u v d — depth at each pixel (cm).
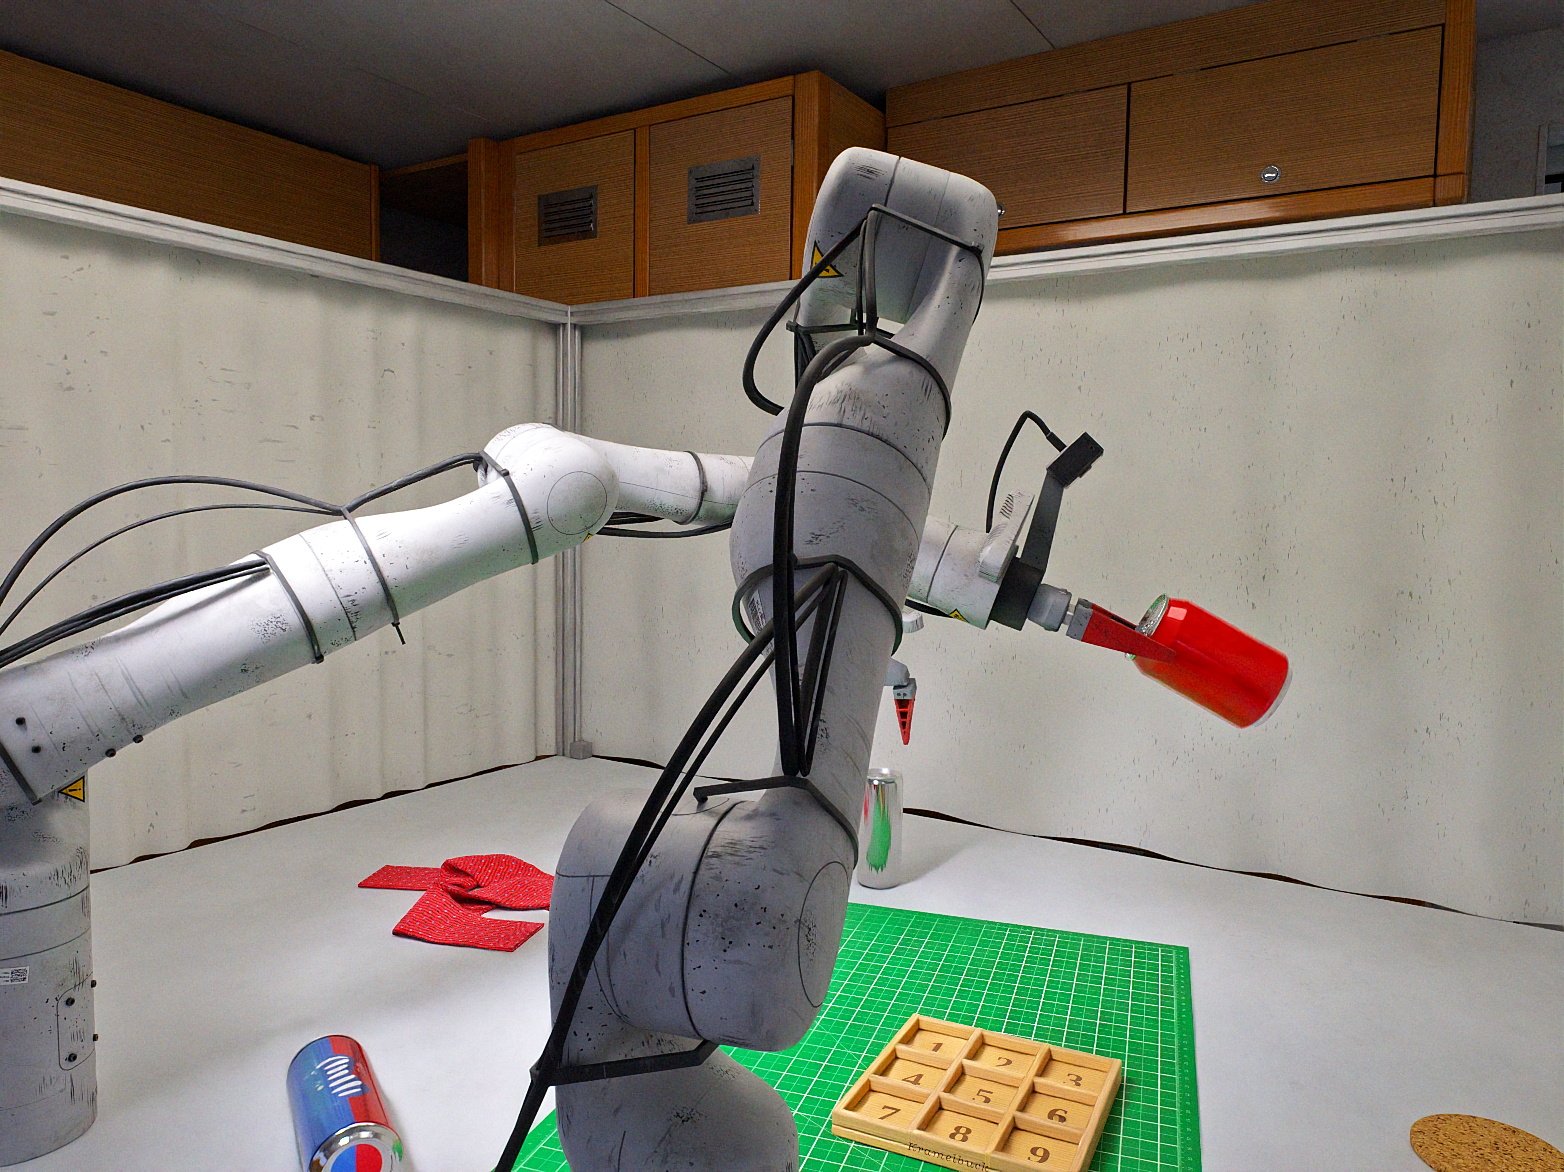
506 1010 97.7
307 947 110.7
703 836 41.2
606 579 194.6
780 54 181.3
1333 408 130.4
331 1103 71.8
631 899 40.4
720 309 174.1
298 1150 76.2
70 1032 76.4
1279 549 135.4
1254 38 163.9
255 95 194.8
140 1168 73.9
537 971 105.9
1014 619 88.4
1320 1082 87.4
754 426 176.4
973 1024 95.9
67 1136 76.5
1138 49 172.7
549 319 185.5
